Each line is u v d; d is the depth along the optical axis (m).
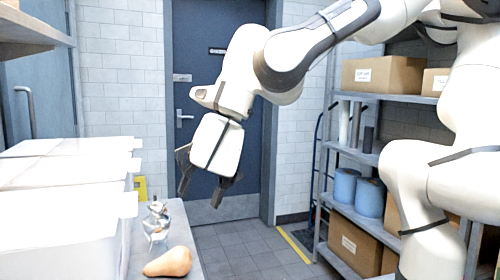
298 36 0.485
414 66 1.671
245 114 0.585
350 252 2.014
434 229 0.544
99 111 2.194
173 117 2.384
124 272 0.676
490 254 1.416
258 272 2.207
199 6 2.504
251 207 3.028
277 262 2.335
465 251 0.529
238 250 2.482
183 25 2.487
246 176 2.946
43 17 1.393
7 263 0.361
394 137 2.174
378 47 2.293
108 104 2.207
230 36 2.641
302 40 0.484
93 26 2.085
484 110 0.497
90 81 2.139
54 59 1.536
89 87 2.144
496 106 0.497
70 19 1.842
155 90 2.305
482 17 0.519
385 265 1.716
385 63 1.647
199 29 2.537
